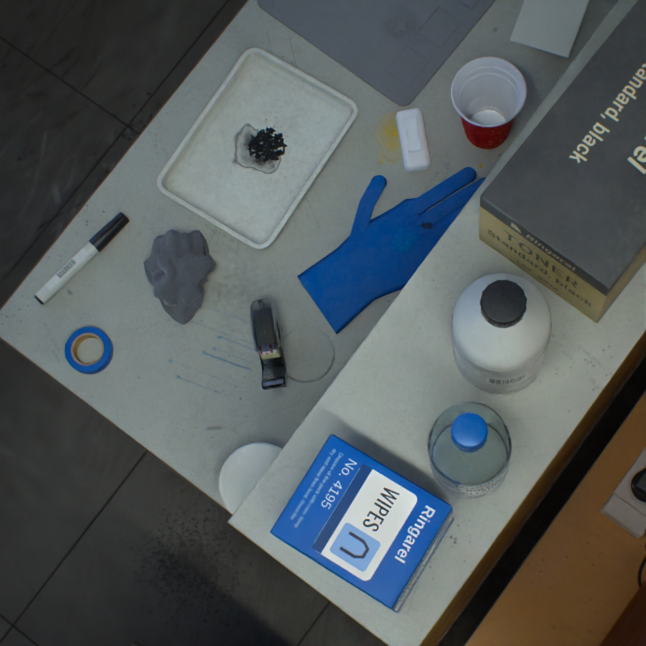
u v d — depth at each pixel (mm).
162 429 1501
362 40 1587
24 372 2375
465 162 1541
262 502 1137
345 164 1555
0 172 2471
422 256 1510
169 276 1508
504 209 1063
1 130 2491
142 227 1561
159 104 2472
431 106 1561
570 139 1072
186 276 1505
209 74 1599
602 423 2253
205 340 1521
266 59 1587
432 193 1525
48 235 2432
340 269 1519
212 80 1597
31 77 2511
